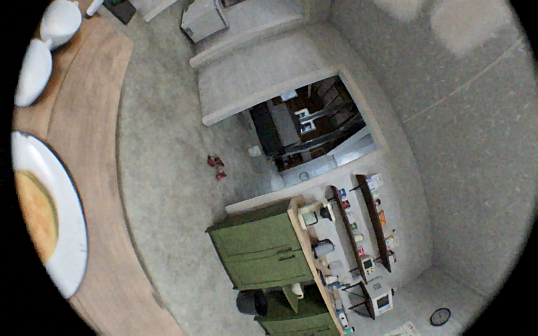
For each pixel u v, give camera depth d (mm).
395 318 653
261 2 2589
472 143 643
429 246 1219
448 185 1003
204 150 1873
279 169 7256
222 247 1146
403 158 1598
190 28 2086
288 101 8575
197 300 637
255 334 745
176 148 1339
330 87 7176
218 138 2434
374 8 1155
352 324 910
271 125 5926
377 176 1480
